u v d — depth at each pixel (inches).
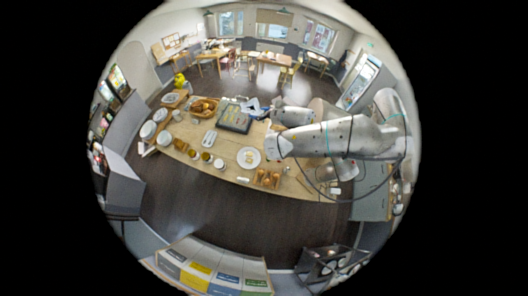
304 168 31.08
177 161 59.55
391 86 27.66
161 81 91.91
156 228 35.09
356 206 42.49
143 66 55.09
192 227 41.75
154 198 45.26
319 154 9.73
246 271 21.24
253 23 101.18
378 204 25.19
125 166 40.59
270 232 44.29
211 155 32.09
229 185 55.84
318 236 41.27
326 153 9.01
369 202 33.11
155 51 57.43
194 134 35.31
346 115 21.19
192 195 50.94
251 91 95.25
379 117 5.49
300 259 30.38
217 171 29.87
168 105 36.69
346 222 43.26
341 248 32.63
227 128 35.69
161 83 93.14
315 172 24.75
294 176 30.37
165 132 31.82
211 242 38.88
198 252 25.35
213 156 31.98
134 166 52.16
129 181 33.47
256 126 38.29
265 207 51.16
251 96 91.54
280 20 87.30
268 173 30.53
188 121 37.96
